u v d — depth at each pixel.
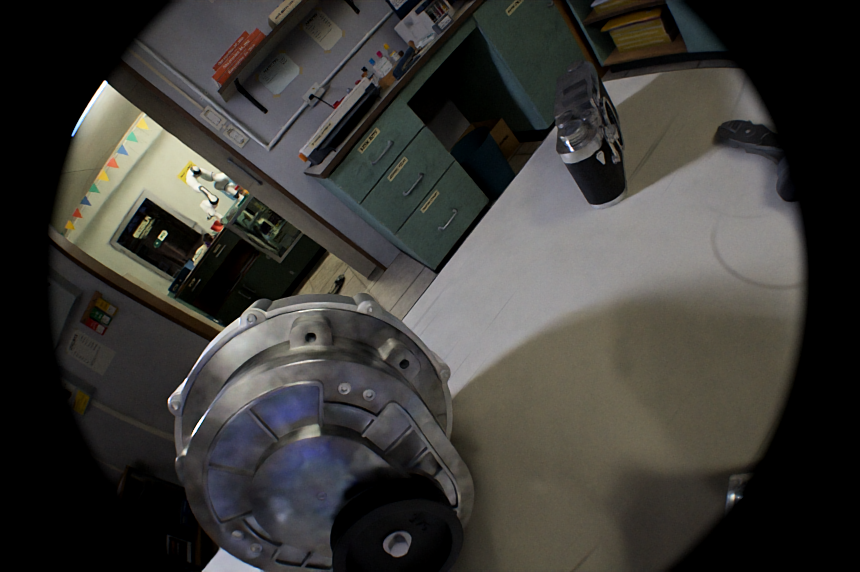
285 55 1.614
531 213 0.307
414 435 0.158
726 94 0.218
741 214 0.171
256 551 0.139
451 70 1.782
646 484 0.138
